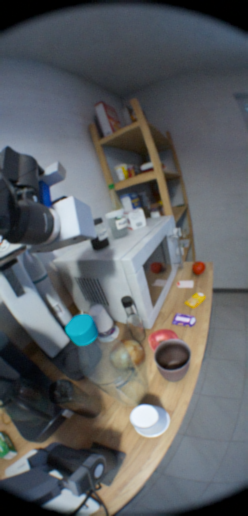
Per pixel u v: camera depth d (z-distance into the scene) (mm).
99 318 429
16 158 126
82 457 79
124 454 130
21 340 436
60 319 473
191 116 876
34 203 156
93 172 773
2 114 291
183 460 294
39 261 419
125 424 203
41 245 216
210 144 948
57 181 203
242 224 1144
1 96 241
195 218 1383
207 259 1513
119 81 725
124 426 199
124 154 1052
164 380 288
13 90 269
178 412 201
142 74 645
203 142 971
